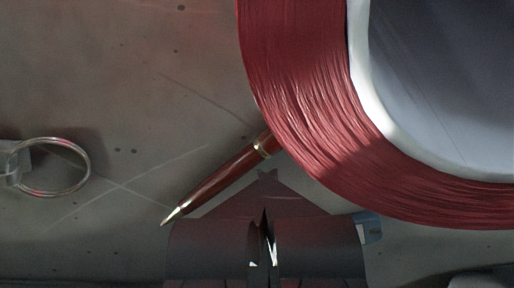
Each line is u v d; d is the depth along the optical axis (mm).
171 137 216
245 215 132
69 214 249
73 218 251
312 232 106
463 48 117
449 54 115
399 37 120
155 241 267
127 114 206
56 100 200
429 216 92
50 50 184
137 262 280
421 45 118
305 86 70
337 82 70
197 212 252
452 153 83
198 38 183
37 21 176
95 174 230
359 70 68
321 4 62
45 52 184
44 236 260
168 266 106
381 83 87
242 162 213
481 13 126
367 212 254
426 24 128
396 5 136
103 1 171
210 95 201
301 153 79
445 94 101
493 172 84
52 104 201
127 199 243
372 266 292
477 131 92
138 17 176
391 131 76
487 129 93
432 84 104
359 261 101
